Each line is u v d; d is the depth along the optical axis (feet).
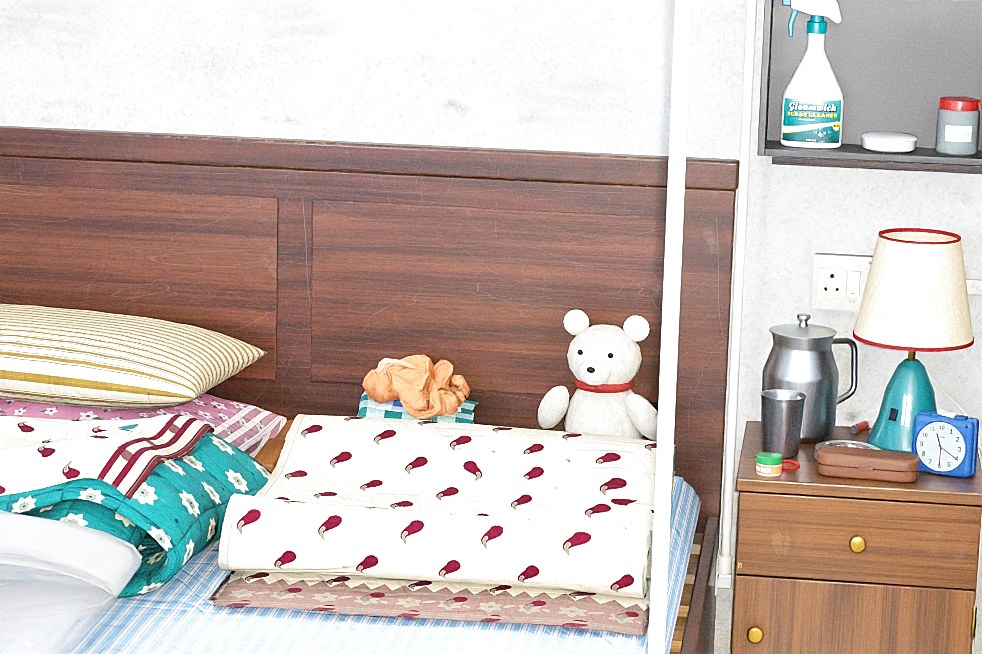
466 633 11.412
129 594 11.601
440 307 14.352
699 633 12.498
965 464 13.213
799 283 14.221
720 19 13.982
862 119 13.965
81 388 13.143
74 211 14.533
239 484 12.507
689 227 14.078
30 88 14.604
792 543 13.178
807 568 13.194
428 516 11.843
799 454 13.642
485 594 11.777
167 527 11.589
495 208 14.207
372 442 13.131
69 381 13.149
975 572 13.076
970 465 13.219
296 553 11.817
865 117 13.961
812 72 13.722
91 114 14.586
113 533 11.638
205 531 11.936
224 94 14.454
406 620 11.606
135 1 14.414
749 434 14.035
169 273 14.531
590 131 14.208
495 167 14.146
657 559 8.006
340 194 14.313
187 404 13.880
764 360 14.338
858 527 13.112
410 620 11.606
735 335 13.972
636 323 13.756
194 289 14.530
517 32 14.151
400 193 14.264
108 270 14.578
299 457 13.055
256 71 14.401
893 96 13.917
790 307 14.256
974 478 13.257
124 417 13.406
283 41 14.344
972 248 14.048
